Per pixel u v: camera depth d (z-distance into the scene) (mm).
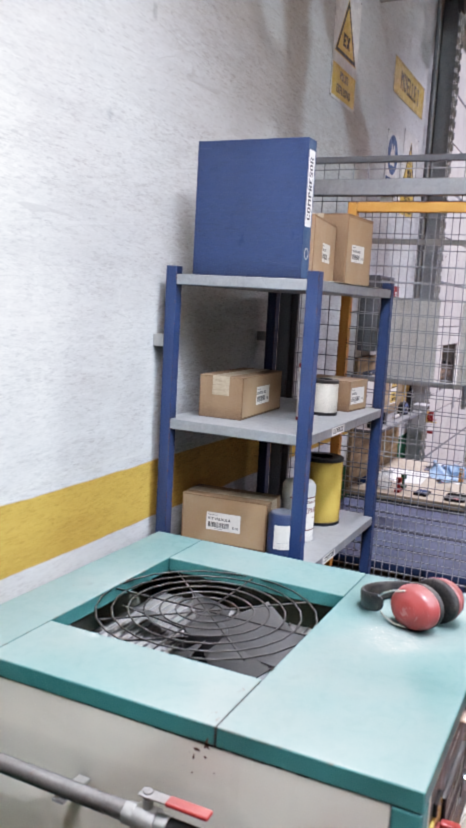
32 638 1277
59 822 1187
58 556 1715
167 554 1729
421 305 2491
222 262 1893
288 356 2673
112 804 1060
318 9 2697
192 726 1060
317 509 2298
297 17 2545
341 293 1937
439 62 4359
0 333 1474
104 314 1768
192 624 1463
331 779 978
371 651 1299
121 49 1714
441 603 1363
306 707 1107
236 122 2242
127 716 1107
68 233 1622
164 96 1889
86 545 1806
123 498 1926
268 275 1845
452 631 1399
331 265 2139
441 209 2348
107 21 1659
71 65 1571
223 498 2052
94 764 1145
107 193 1727
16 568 1592
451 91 4333
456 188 2319
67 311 1647
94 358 1752
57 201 1579
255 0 2264
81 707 1144
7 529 1554
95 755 1142
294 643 1430
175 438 2128
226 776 1047
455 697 1160
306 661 1250
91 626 1661
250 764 1029
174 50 1906
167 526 2019
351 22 3001
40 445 1617
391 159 2451
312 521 2143
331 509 2306
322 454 2366
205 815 999
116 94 1716
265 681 1176
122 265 1810
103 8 1642
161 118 1888
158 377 2011
